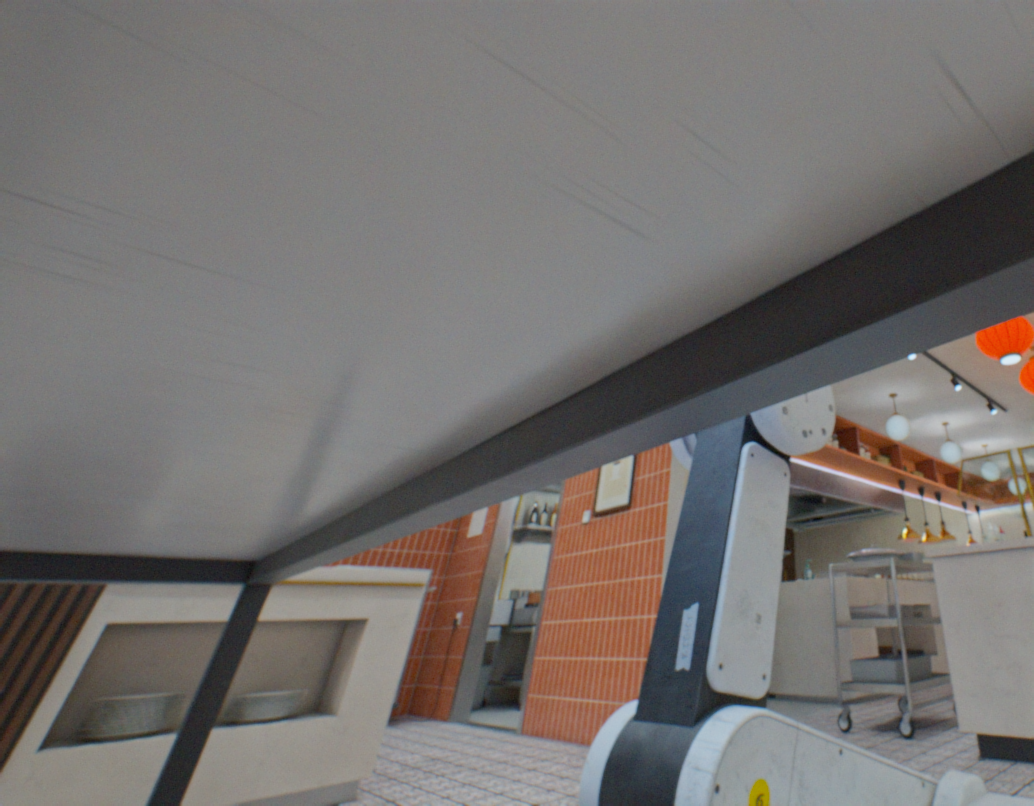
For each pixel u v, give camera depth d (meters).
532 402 0.331
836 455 5.652
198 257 0.196
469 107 0.144
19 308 0.221
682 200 0.179
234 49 0.128
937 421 6.031
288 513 0.592
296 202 0.173
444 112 0.145
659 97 0.144
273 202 0.173
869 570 3.568
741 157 0.163
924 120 0.153
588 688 3.187
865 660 3.210
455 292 0.222
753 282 0.223
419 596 2.563
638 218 0.186
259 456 0.408
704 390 0.233
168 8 0.119
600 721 3.021
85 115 0.142
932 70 0.139
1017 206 0.160
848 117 0.151
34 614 1.749
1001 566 2.645
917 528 9.719
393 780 2.464
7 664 1.674
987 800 0.655
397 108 0.144
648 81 0.139
